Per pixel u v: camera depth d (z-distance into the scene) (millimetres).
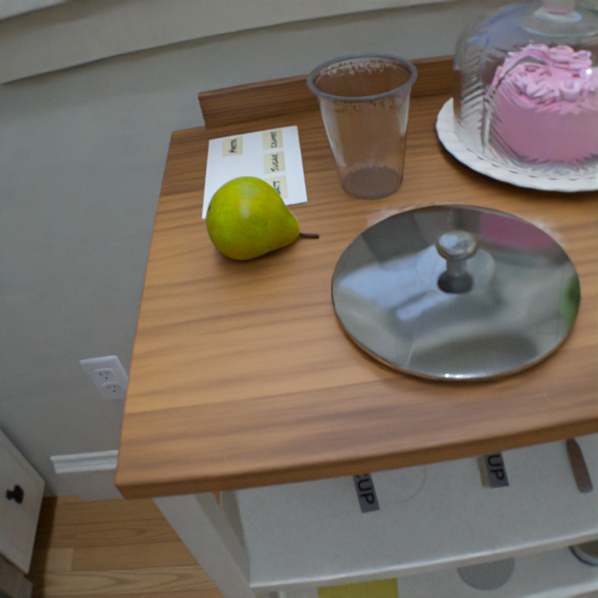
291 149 651
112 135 752
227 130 707
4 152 753
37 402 1116
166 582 1186
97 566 1227
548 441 387
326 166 621
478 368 398
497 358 400
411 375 420
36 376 1063
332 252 524
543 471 599
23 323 970
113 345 1018
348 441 390
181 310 500
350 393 417
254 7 637
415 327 426
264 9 640
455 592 717
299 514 610
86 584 1198
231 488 398
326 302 482
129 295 942
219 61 696
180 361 460
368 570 556
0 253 867
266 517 612
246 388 433
